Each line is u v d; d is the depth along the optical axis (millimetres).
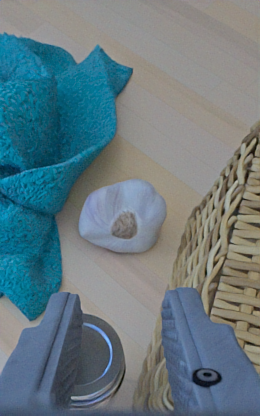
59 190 272
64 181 271
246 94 347
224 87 351
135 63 369
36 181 259
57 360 96
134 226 276
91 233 281
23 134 266
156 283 302
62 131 344
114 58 374
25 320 303
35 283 283
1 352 297
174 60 366
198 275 226
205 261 218
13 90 253
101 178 336
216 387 78
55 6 401
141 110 353
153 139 342
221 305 191
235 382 79
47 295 292
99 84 325
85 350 183
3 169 289
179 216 317
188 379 87
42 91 261
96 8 395
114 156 341
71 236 322
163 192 326
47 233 298
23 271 278
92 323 184
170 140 340
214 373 82
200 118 344
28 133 269
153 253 310
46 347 101
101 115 323
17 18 402
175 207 320
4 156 258
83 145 336
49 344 102
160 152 338
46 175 258
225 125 339
